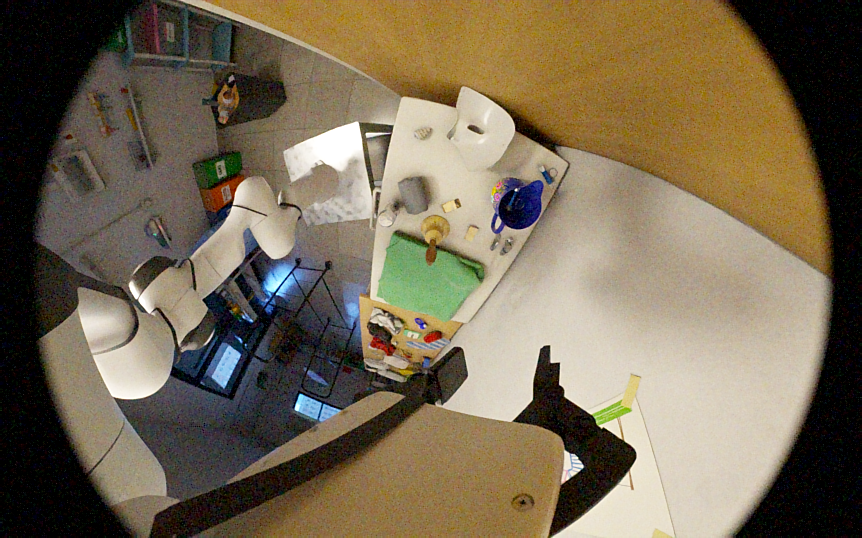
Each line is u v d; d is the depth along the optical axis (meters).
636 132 0.081
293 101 0.776
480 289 0.656
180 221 0.659
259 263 2.067
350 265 1.880
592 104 0.098
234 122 0.525
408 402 0.072
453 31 0.075
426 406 0.069
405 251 0.558
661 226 0.122
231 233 0.256
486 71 0.148
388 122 0.976
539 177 0.380
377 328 0.926
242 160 1.043
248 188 0.273
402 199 0.432
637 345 0.135
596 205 0.264
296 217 0.440
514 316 0.495
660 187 0.116
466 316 0.770
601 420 0.134
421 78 0.246
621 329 0.171
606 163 0.227
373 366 1.338
